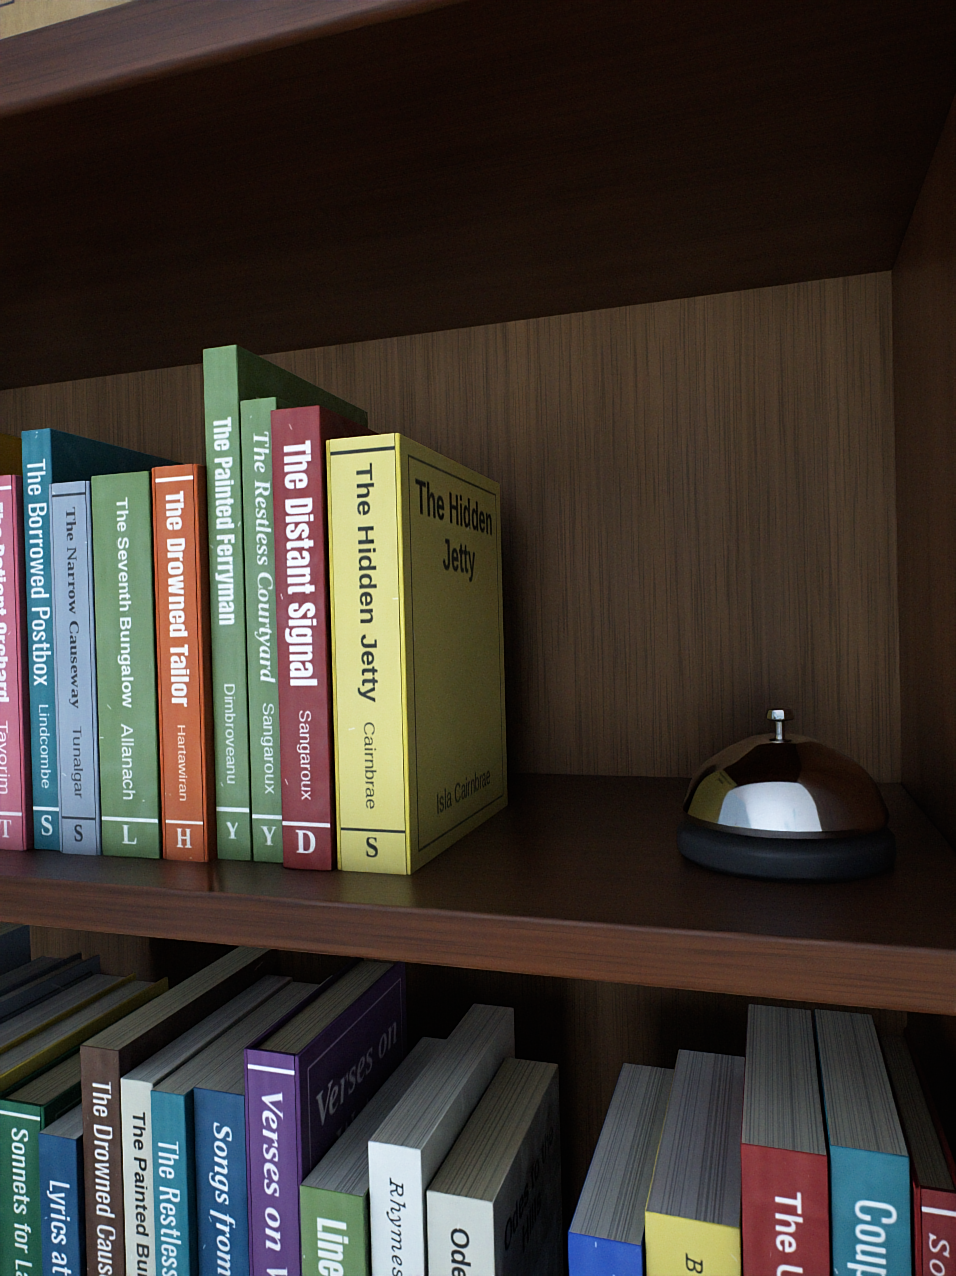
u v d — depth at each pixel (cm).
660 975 28.9
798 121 36.5
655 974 29.0
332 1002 43.8
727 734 55.8
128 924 35.3
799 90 34.3
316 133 36.4
